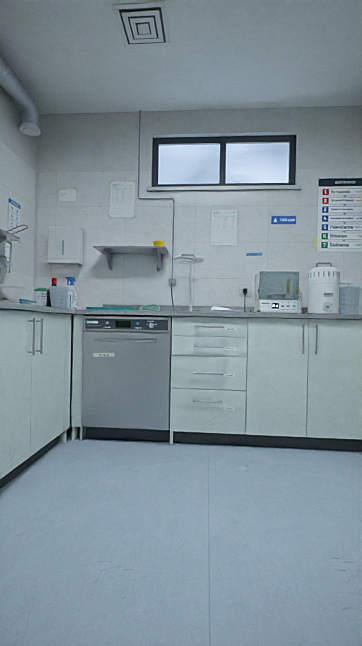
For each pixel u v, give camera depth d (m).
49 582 1.067
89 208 2.912
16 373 1.651
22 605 0.978
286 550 1.243
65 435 2.300
